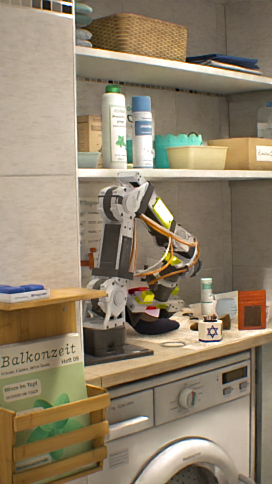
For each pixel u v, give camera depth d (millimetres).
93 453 1405
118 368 1630
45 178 1425
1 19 1339
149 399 1718
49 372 1390
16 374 1337
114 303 1722
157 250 2599
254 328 2031
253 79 2485
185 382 1806
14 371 1335
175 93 2649
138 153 2077
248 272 2843
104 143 2011
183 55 2308
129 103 2326
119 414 1650
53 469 1335
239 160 2396
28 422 1275
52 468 1333
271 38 2693
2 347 1333
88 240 2371
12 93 1364
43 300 1297
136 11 2500
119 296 1732
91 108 2369
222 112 2838
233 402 1952
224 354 1854
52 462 1338
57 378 1402
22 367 1349
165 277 1963
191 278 2729
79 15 1976
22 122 1383
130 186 1871
